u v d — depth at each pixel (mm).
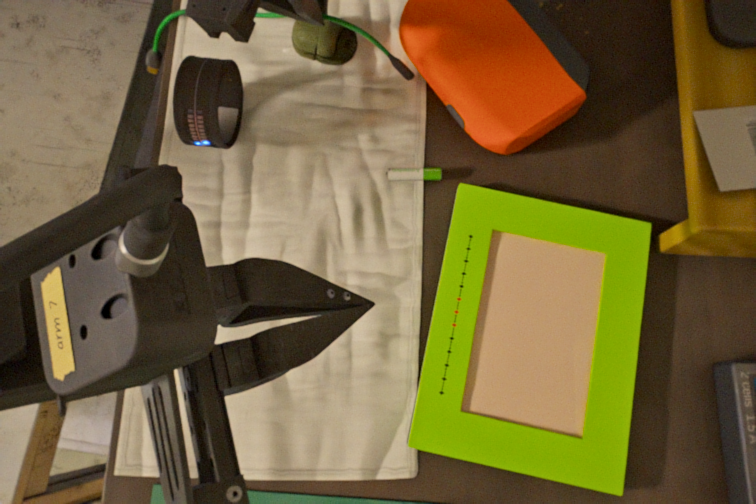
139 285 147
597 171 488
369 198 483
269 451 437
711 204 392
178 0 528
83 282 158
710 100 410
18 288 212
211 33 391
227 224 478
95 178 555
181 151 492
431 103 503
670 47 515
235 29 373
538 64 468
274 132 496
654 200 482
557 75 466
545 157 492
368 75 509
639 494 430
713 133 398
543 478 432
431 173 475
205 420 237
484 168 489
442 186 486
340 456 436
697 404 444
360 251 472
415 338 456
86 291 157
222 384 242
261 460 435
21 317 209
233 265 261
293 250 472
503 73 467
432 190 485
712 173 398
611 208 481
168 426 227
